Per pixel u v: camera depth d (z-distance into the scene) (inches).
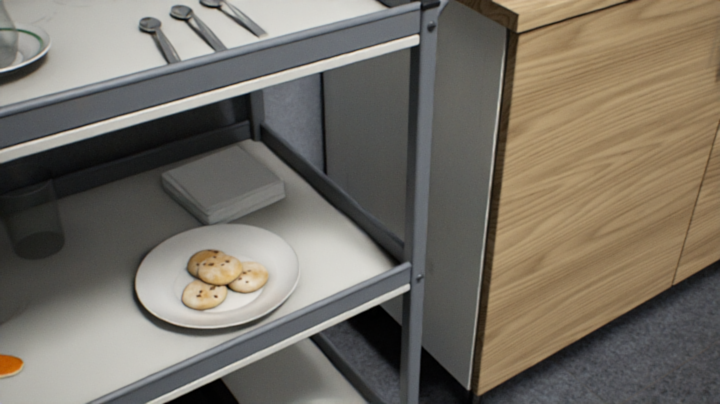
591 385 59.52
